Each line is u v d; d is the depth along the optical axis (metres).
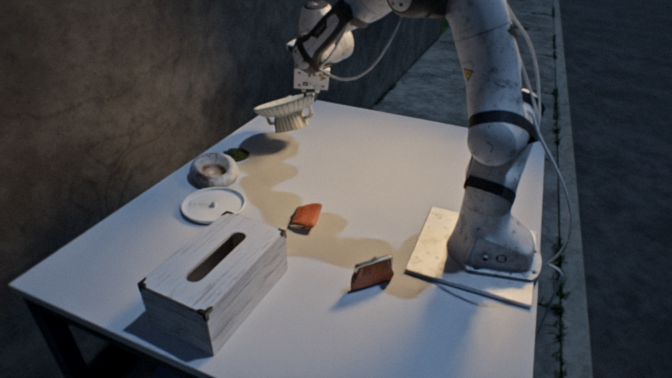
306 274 1.010
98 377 1.586
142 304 0.919
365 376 0.792
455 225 1.060
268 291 0.957
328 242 1.109
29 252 1.224
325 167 1.431
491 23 0.795
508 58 0.815
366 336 0.867
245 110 2.092
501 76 0.818
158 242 1.090
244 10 1.900
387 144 1.584
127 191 1.516
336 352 0.834
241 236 1.025
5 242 1.152
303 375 0.790
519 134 0.808
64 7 1.155
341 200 1.271
